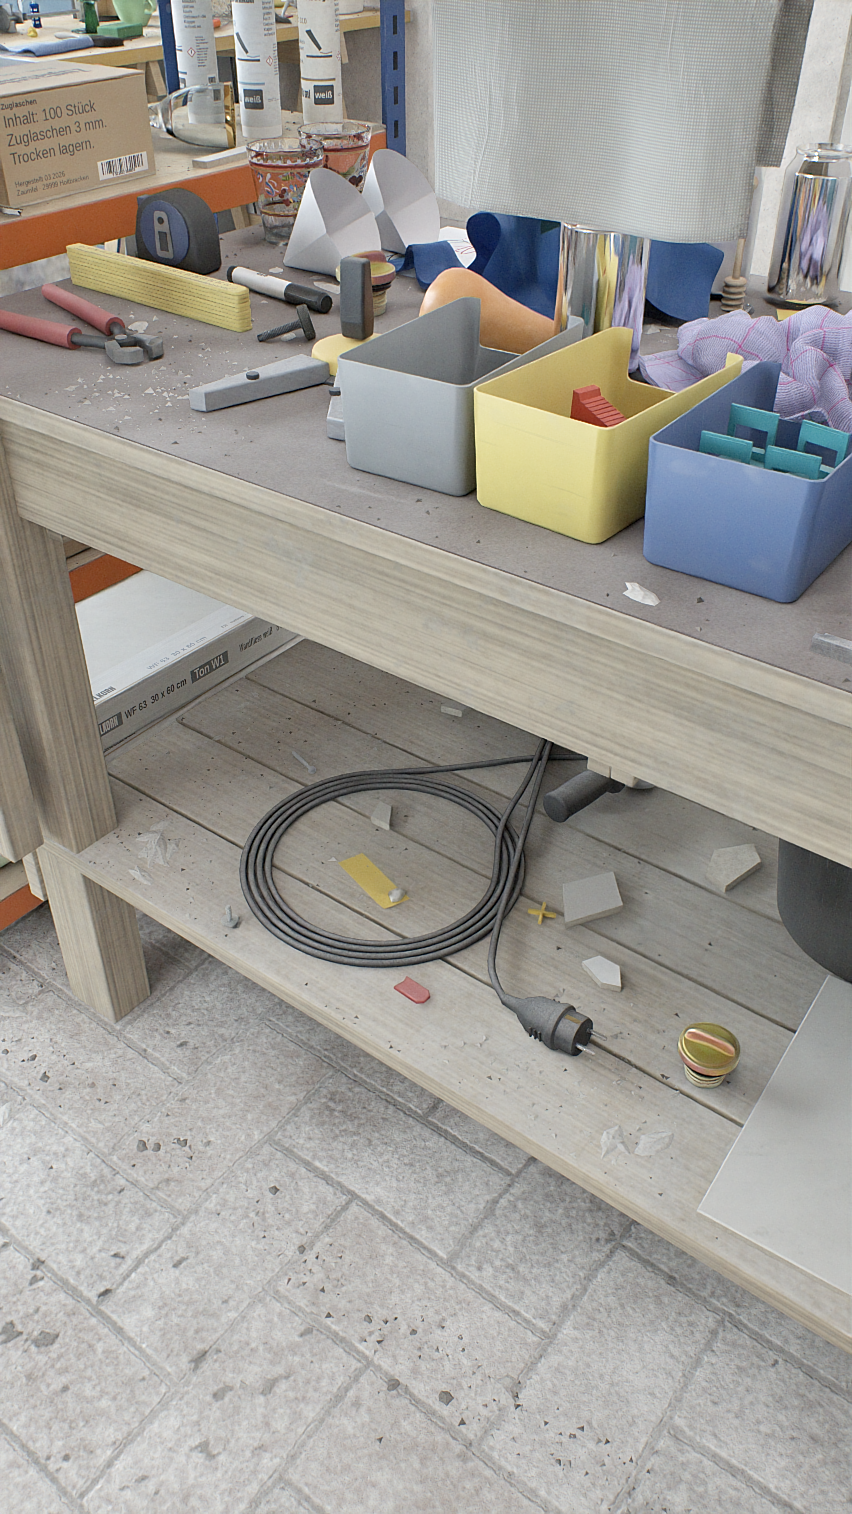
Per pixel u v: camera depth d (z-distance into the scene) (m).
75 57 2.441
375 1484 1.050
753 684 0.632
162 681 1.648
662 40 0.576
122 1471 1.059
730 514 0.657
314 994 1.139
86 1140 1.330
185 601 1.802
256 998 1.493
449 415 0.746
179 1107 1.364
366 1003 1.130
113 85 1.249
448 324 0.870
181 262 1.178
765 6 0.541
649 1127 1.020
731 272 1.098
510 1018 1.115
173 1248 1.227
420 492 0.786
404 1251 1.224
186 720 1.498
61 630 1.167
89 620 1.758
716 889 1.253
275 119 1.493
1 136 1.167
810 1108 1.025
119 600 1.805
